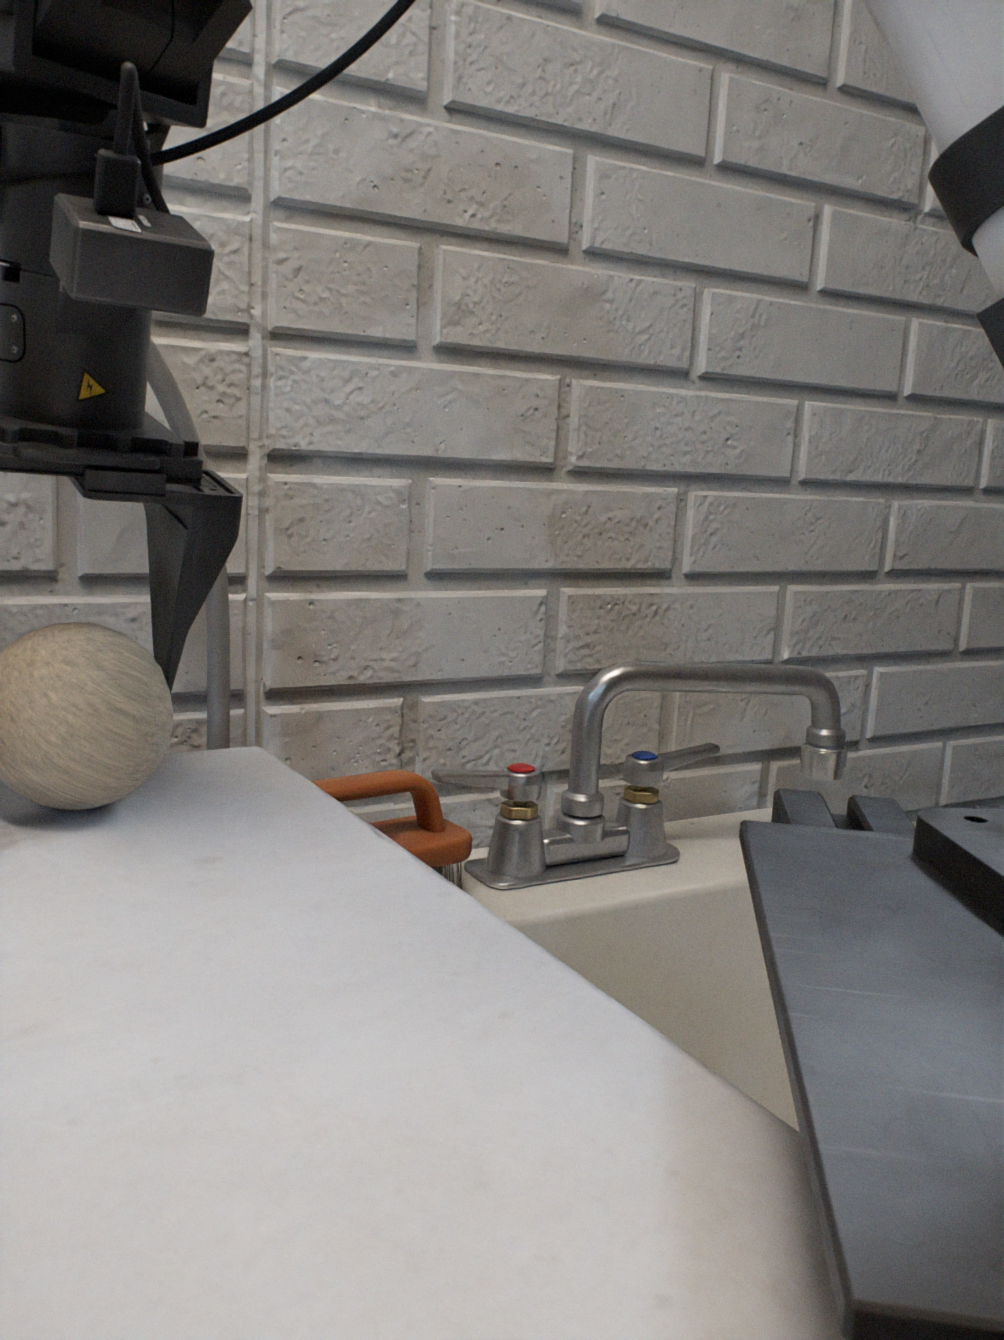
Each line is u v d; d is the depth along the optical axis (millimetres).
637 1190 235
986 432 1072
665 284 860
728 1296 207
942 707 1103
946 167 215
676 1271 212
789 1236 224
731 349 901
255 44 689
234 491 466
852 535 1003
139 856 408
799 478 965
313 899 378
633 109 820
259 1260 209
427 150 750
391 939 350
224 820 452
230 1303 198
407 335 766
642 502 885
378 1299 201
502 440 815
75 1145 240
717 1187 238
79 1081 264
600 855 807
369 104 730
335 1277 206
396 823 753
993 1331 138
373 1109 259
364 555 779
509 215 787
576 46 789
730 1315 202
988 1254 150
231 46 679
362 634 788
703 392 897
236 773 518
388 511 781
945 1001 222
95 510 687
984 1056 201
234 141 689
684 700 941
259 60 690
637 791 822
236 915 362
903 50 229
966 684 1115
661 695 929
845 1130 176
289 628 761
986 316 214
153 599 492
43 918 352
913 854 308
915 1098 187
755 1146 253
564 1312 201
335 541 766
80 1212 220
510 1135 252
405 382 771
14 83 425
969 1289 143
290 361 730
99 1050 278
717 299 886
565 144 804
